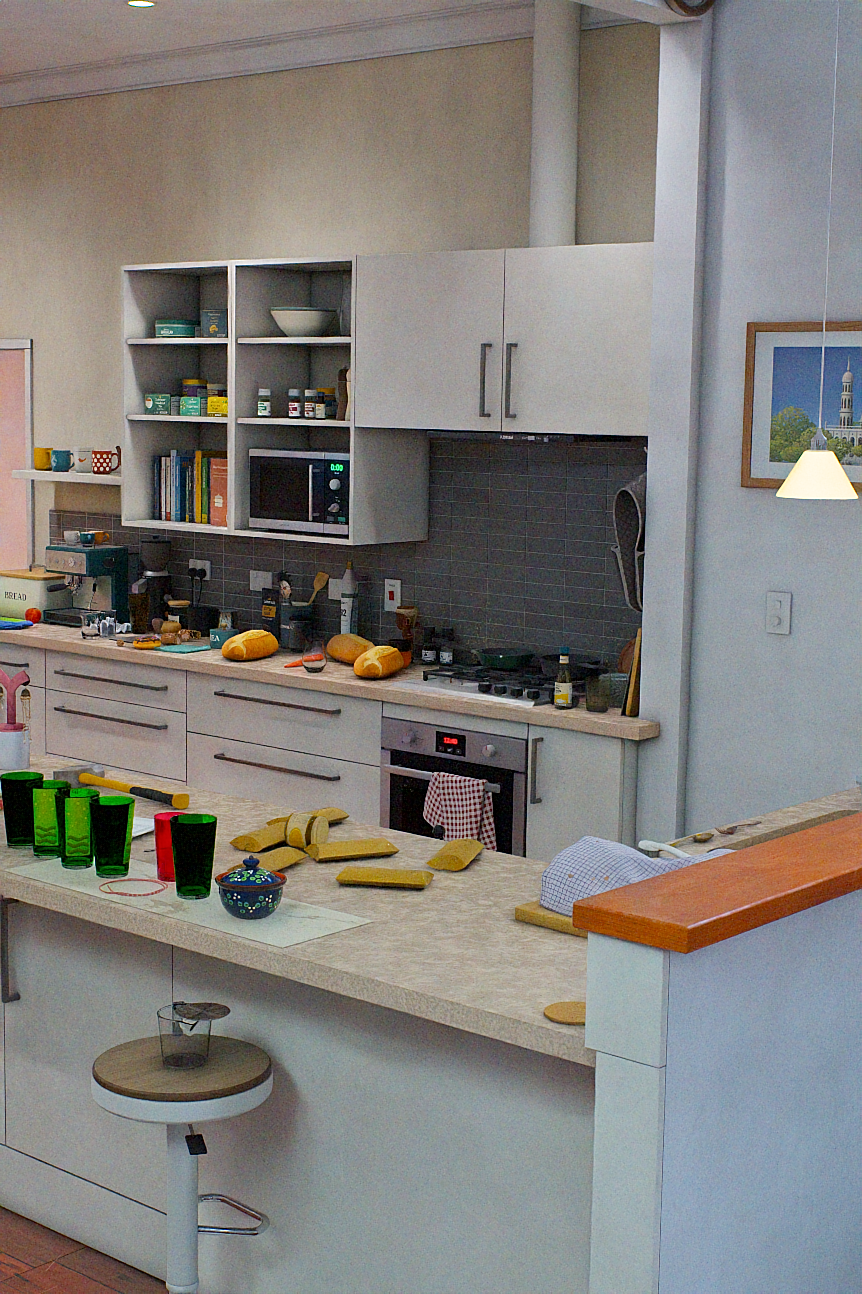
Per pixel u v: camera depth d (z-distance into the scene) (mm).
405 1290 3594
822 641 5393
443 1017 3067
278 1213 3802
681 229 5514
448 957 3289
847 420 5267
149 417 7237
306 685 6498
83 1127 4182
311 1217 3742
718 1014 2871
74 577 7752
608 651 6429
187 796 4423
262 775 6712
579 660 6424
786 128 5325
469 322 6187
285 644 7200
